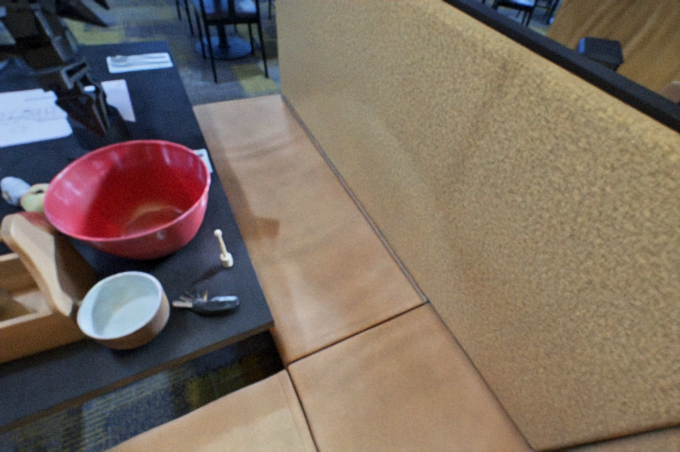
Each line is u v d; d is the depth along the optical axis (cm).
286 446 77.3
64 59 50.5
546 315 64.2
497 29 62.3
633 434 58.5
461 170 73.2
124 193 74.5
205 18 232.2
